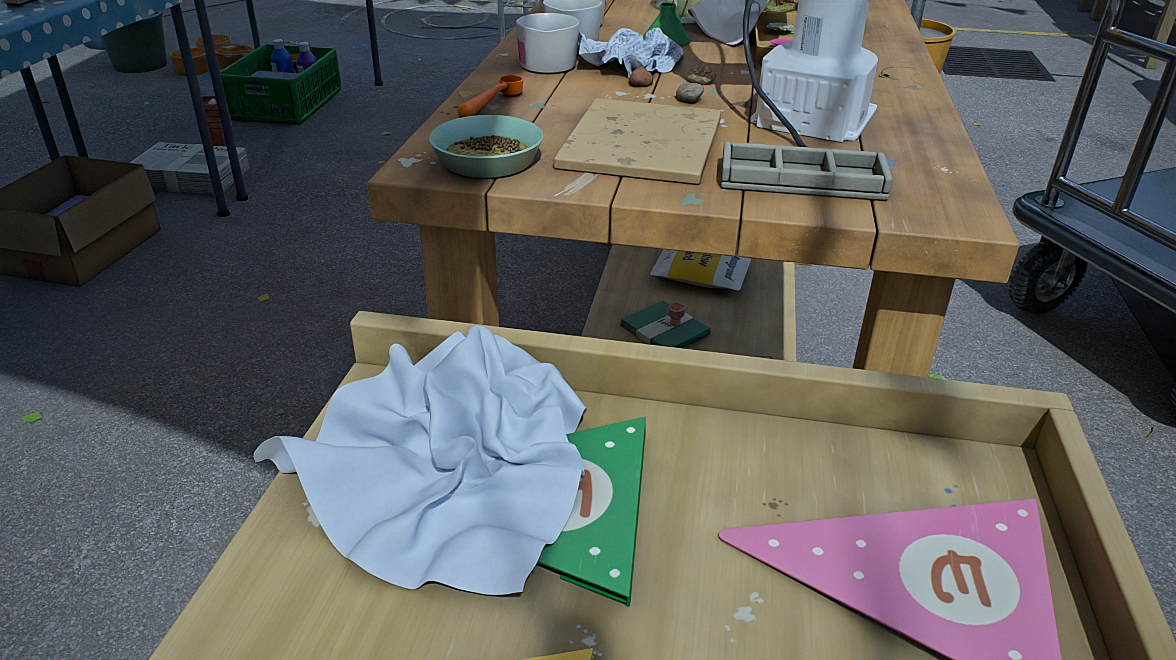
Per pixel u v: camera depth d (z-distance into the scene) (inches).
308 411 73.44
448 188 36.06
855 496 18.79
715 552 17.43
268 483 66.31
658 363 20.90
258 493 65.42
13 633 55.07
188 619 15.97
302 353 80.34
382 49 159.13
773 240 34.43
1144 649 14.39
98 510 63.82
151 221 98.22
